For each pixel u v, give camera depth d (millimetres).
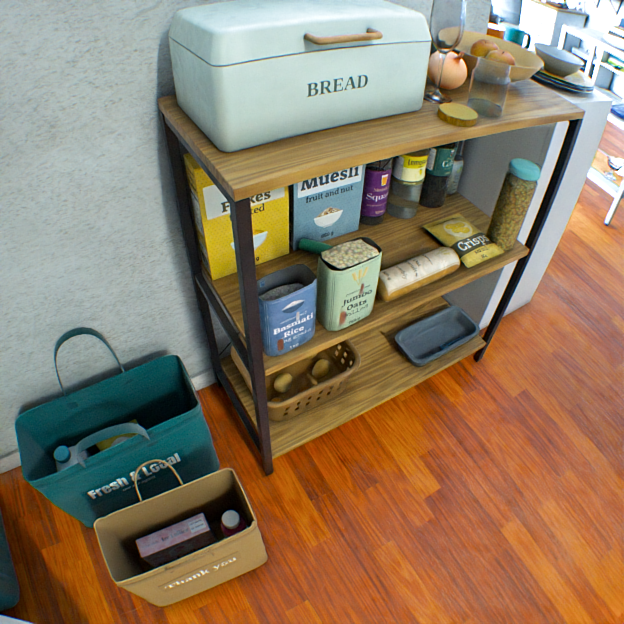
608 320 1607
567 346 1523
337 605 1006
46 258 856
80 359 1088
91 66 652
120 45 651
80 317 1002
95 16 593
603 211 2112
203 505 1031
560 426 1314
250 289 686
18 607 947
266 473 1215
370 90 634
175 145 805
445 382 1430
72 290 942
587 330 1572
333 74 586
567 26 1678
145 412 1221
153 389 1158
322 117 630
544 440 1286
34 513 1126
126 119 753
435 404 1378
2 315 882
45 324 961
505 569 1042
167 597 942
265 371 862
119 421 1190
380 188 1052
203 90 568
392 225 1144
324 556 1088
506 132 1113
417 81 661
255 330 760
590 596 958
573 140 854
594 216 2073
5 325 903
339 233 1106
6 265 814
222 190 600
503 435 1303
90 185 804
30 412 979
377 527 1136
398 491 1200
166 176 877
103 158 782
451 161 1094
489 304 1460
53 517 1124
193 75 582
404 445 1290
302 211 1000
